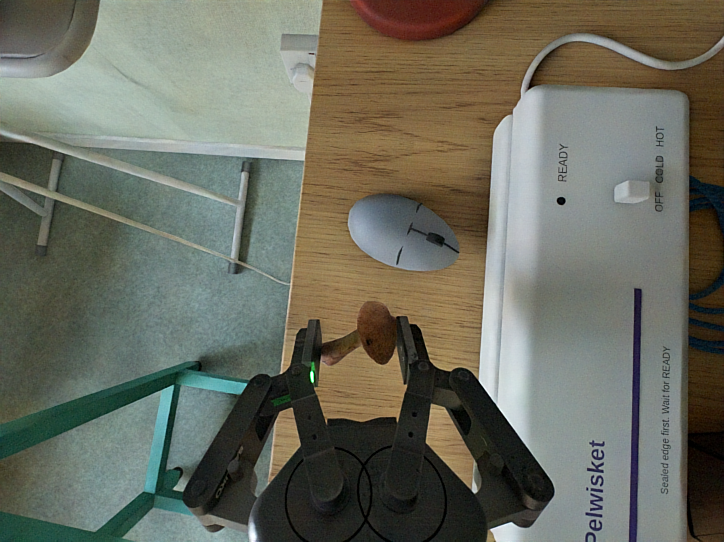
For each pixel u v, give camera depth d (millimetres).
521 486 107
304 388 146
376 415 264
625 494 185
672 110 203
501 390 212
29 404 1045
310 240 281
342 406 266
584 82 277
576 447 189
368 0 280
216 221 1058
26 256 1095
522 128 218
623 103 205
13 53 171
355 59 294
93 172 1106
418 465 107
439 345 265
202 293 1038
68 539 304
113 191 1094
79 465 1015
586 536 184
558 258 199
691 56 273
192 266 1049
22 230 1105
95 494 1002
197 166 1081
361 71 293
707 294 249
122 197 1090
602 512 185
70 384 1041
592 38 275
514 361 201
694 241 259
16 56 172
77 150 713
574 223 201
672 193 198
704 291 251
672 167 200
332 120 290
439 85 286
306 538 98
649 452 186
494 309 239
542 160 206
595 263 198
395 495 100
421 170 280
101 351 1044
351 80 293
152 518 983
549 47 276
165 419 869
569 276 198
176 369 891
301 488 111
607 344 193
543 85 213
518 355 200
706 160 264
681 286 193
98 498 1001
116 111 883
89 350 1047
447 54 288
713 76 270
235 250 1016
